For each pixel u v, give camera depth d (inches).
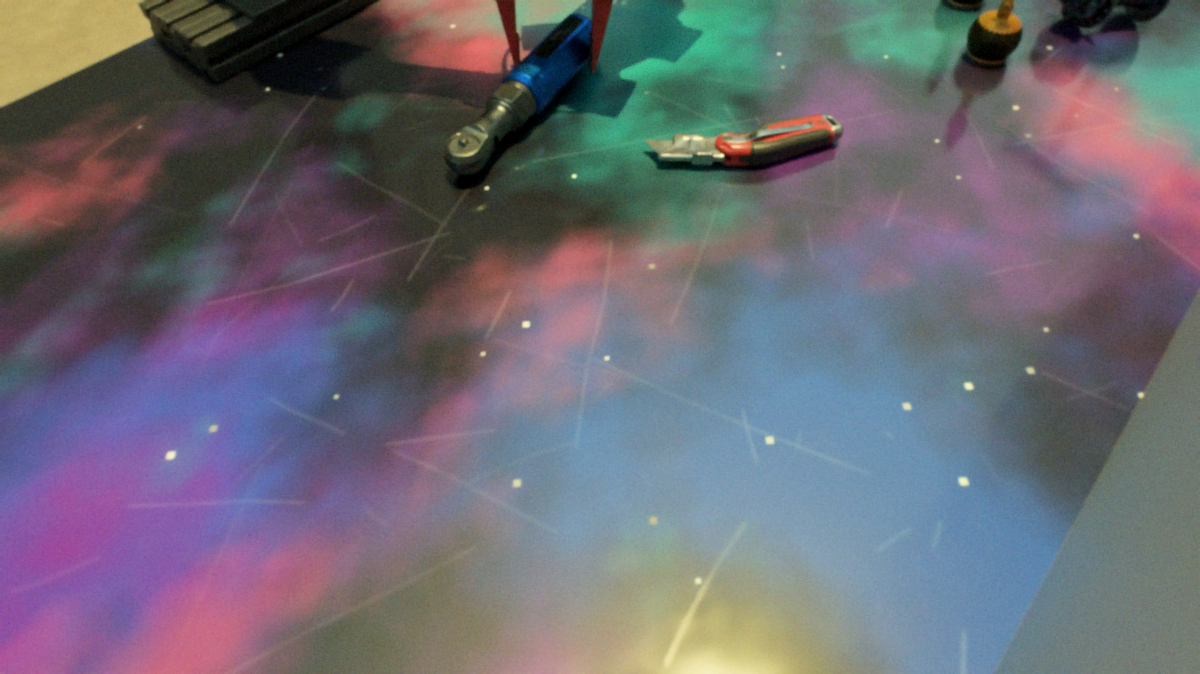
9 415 19.75
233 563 17.12
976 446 18.36
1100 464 17.97
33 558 17.34
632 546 17.08
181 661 15.86
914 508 17.44
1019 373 19.60
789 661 15.50
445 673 15.55
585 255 22.63
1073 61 27.86
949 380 19.54
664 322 20.98
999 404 19.06
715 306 21.27
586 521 17.48
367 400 19.70
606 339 20.68
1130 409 18.85
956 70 27.74
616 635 15.91
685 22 30.25
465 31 30.34
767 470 18.13
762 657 15.56
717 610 16.16
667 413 19.19
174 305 21.91
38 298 22.23
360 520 17.67
